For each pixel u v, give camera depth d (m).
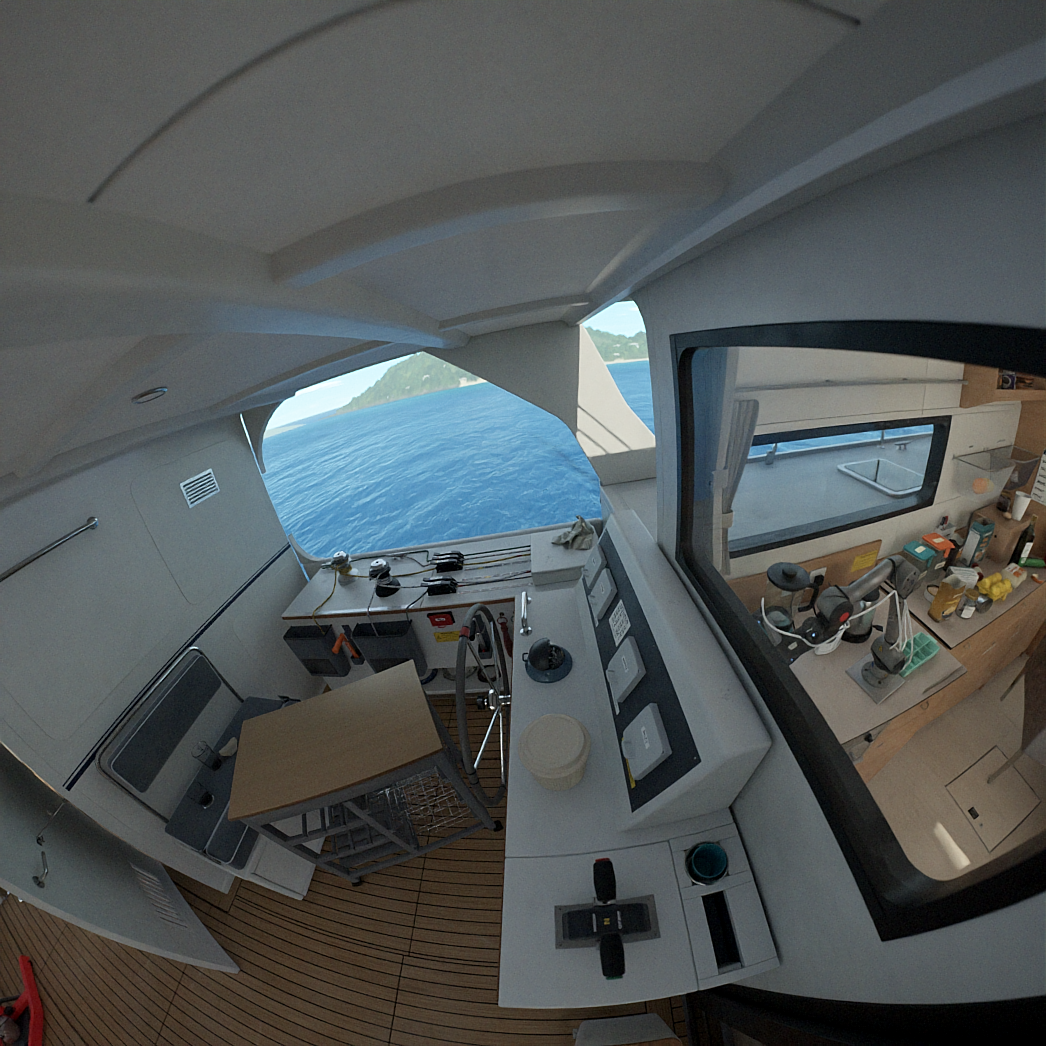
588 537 1.781
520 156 0.214
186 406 0.895
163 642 1.144
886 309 0.175
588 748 0.661
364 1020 0.464
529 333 1.699
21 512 0.569
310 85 0.091
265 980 0.522
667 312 0.646
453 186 0.247
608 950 0.242
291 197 0.188
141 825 0.681
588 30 0.084
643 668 0.733
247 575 1.814
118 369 0.312
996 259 0.067
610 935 0.261
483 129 0.170
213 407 1.142
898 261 0.145
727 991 0.319
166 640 1.164
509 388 1.823
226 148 0.107
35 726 0.452
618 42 0.091
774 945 0.258
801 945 0.202
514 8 0.069
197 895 0.789
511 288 0.760
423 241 0.319
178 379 0.555
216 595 1.544
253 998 0.432
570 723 0.715
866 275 0.182
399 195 0.243
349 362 1.452
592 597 1.139
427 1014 0.516
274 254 0.267
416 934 0.824
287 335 0.617
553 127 0.176
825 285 0.235
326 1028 0.402
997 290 0.075
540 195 0.261
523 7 0.069
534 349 1.733
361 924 0.846
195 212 0.147
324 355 1.038
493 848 1.185
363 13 0.059
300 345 0.759
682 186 0.245
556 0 0.065
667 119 0.160
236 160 0.121
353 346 1.052
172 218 0.139
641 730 0.623
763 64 0.085
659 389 0.809
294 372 1.097
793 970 0.188
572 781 0.661
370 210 0.254
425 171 0.213
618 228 0.418
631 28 0.080
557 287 0.828
